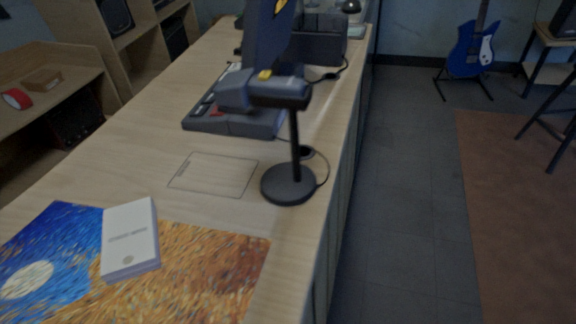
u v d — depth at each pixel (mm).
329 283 1178
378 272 1574
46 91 2018
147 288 544
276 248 587
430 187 1946
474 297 1471
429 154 2152
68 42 2345
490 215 1780
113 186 719
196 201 676
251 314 506
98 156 794
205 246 596
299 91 526
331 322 1420
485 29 2478
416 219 1785
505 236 1683
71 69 2232
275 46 798
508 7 2547
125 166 764
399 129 2355
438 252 1637
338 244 1369
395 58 2996
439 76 2741
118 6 2418
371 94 2706
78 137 2245
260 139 814
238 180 714
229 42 1241
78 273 571
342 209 1342
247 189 693
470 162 2077
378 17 2348
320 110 893
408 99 2626
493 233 1699
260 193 683
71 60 2252
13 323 522
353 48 1157
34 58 2230
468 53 2519
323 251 871
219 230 620
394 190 1941
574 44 2248
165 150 799
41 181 741
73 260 590
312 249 582
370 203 1878
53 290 552
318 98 937
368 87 2482
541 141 2189
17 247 618
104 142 832
